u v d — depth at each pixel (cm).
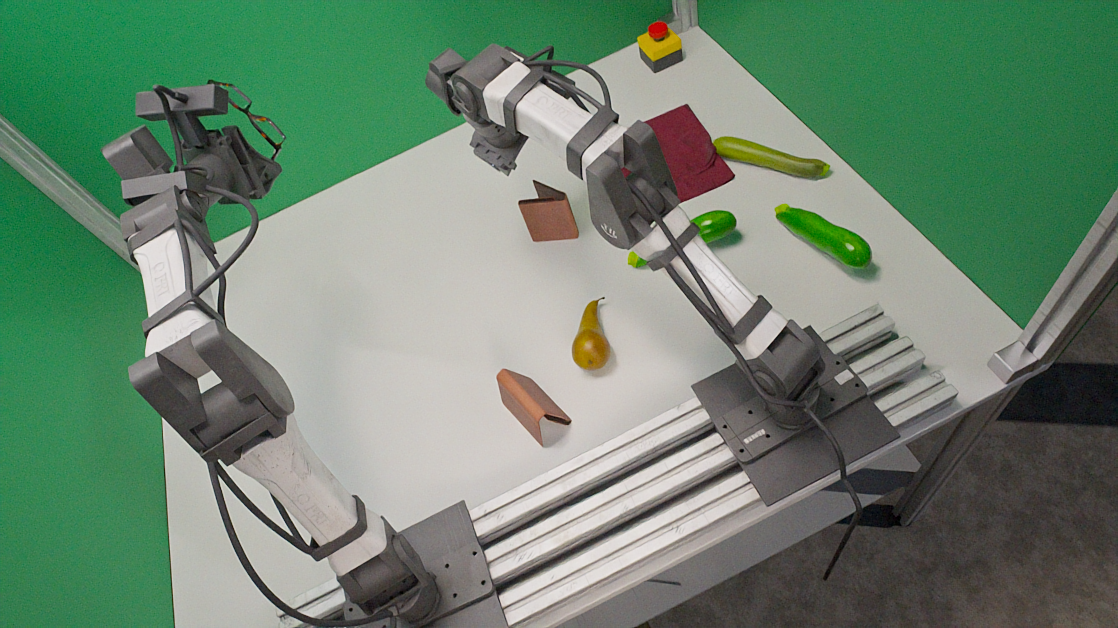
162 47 111.1
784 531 139.7
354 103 132.5
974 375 91.9
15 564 77.3
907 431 89.9
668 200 78.6
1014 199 84.3
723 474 92.3
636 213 77.5
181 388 61.6
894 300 100.7
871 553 154.7
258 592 98.0
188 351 62.7
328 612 90.7
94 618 84.7
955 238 98.7
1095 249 71.5
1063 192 76.6
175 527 107.1
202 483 110.6
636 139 74.0
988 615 142.8
